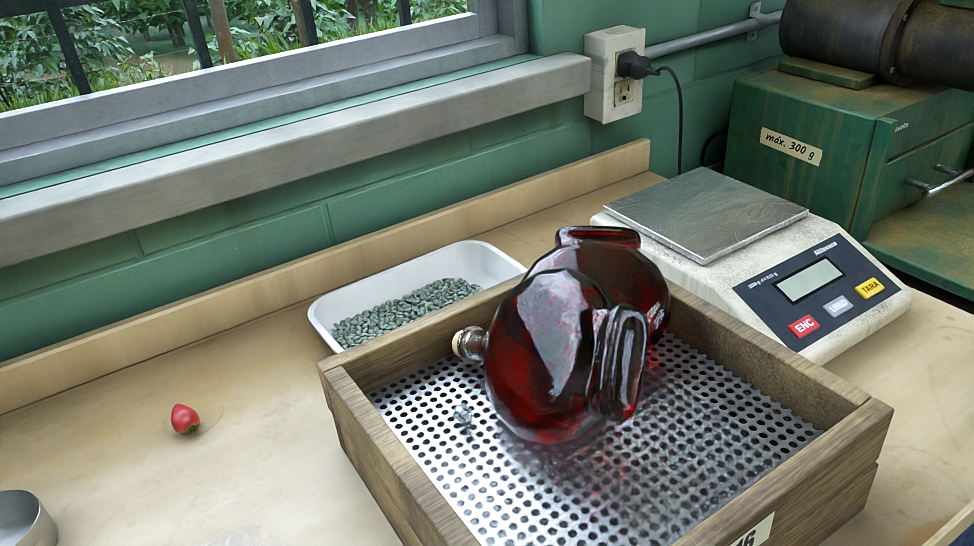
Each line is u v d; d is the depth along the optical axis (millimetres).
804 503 443
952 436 569
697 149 1124
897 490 529
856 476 482
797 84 959
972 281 821
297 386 681
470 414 522
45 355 673
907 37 861
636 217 751
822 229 721
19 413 676
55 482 597
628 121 1011
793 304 649
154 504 569
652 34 964
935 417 588
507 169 927
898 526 503
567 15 873
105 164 674
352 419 508
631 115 1010
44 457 624
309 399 663
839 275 681
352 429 521
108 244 690
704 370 571
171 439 631
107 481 594
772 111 960
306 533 535
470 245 821
